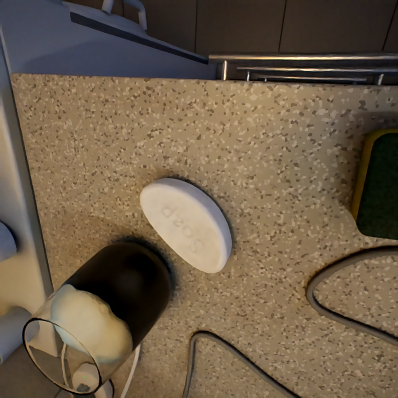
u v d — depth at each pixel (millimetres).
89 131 258
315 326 248
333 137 189
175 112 222
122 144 250
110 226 292
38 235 378
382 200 163
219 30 953
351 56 268
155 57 583
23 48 314
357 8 809
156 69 595
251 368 286
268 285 250
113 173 266
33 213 365
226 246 220
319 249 221
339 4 819
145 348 347
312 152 197
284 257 234
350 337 239
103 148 259
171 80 214
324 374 263
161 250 279
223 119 211
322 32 855
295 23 871
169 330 319
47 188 306
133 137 244
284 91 189
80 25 383
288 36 890
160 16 1004
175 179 232
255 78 968
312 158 198
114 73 468
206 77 901
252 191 223
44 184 305
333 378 261
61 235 326
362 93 174
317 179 202
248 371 298
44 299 411
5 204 358
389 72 379
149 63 565
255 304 262
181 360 331
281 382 286
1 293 444
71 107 256
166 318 313
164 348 334
